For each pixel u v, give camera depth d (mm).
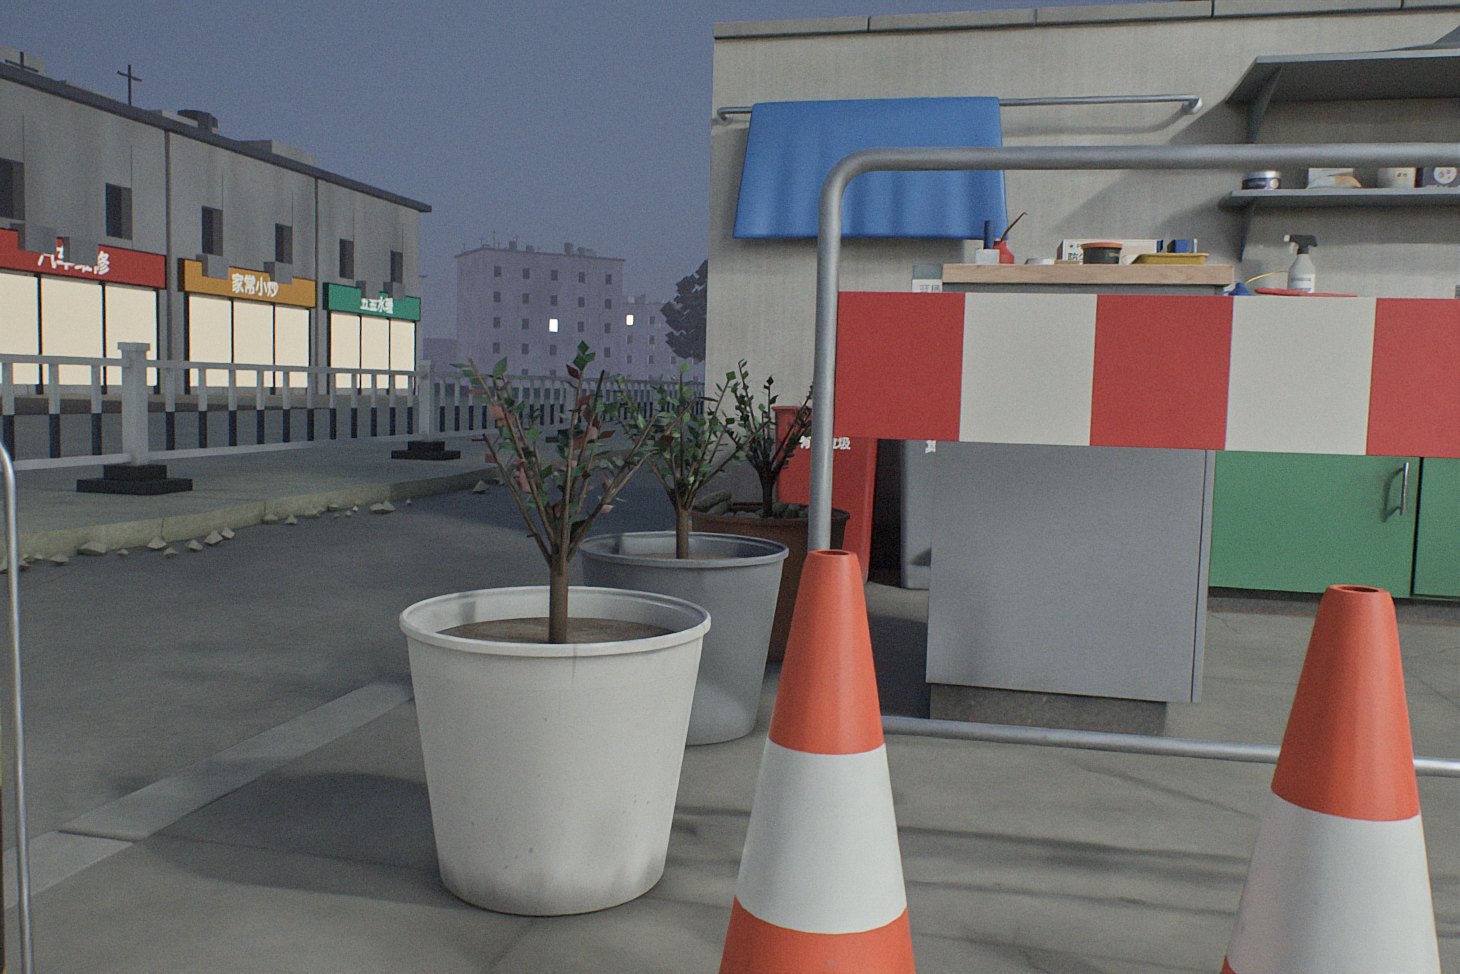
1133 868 1607
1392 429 1352
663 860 1526
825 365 1454
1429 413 1344
